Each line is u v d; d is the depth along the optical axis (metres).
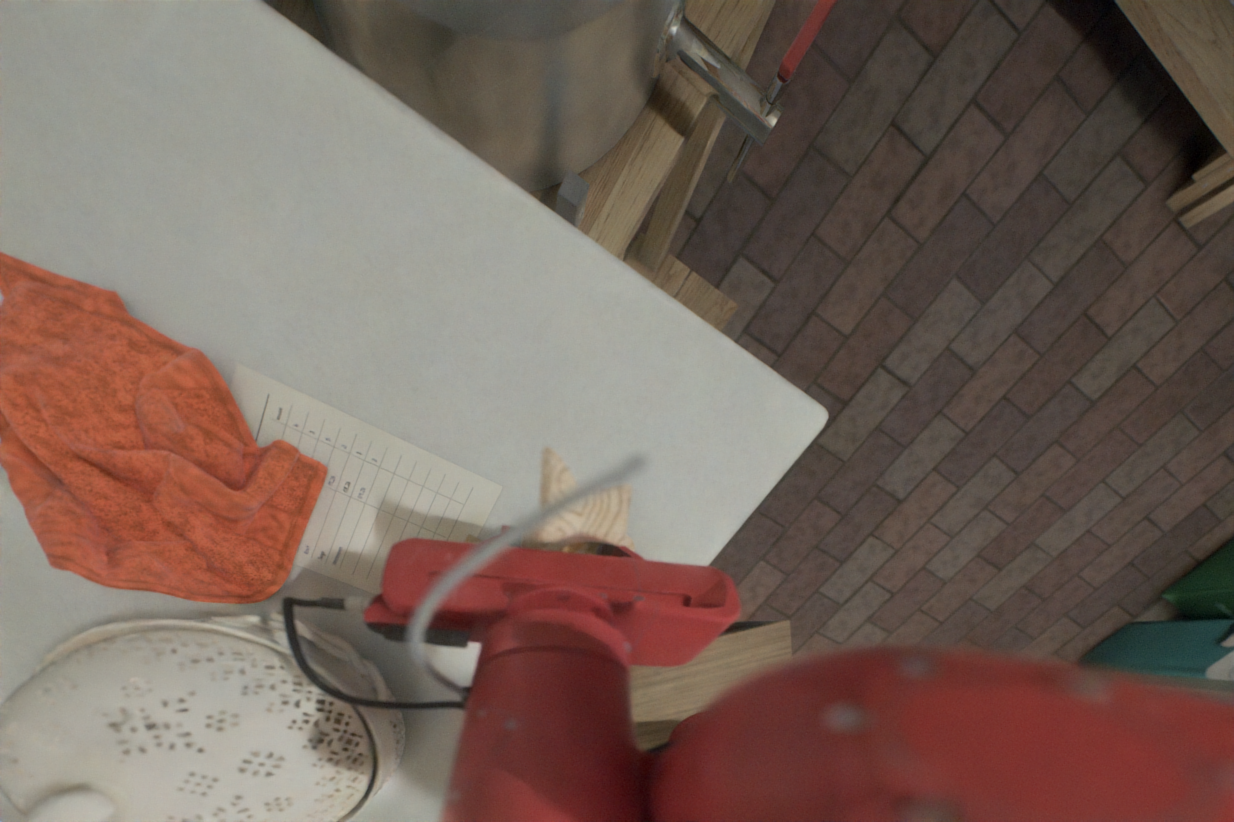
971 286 0.863
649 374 0.258
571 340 0.248
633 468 0.082
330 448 0.266
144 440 0.233
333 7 0.288
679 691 0.544
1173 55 0.676
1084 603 1.199
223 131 0.205
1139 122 0.768
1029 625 1.222
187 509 0.248
